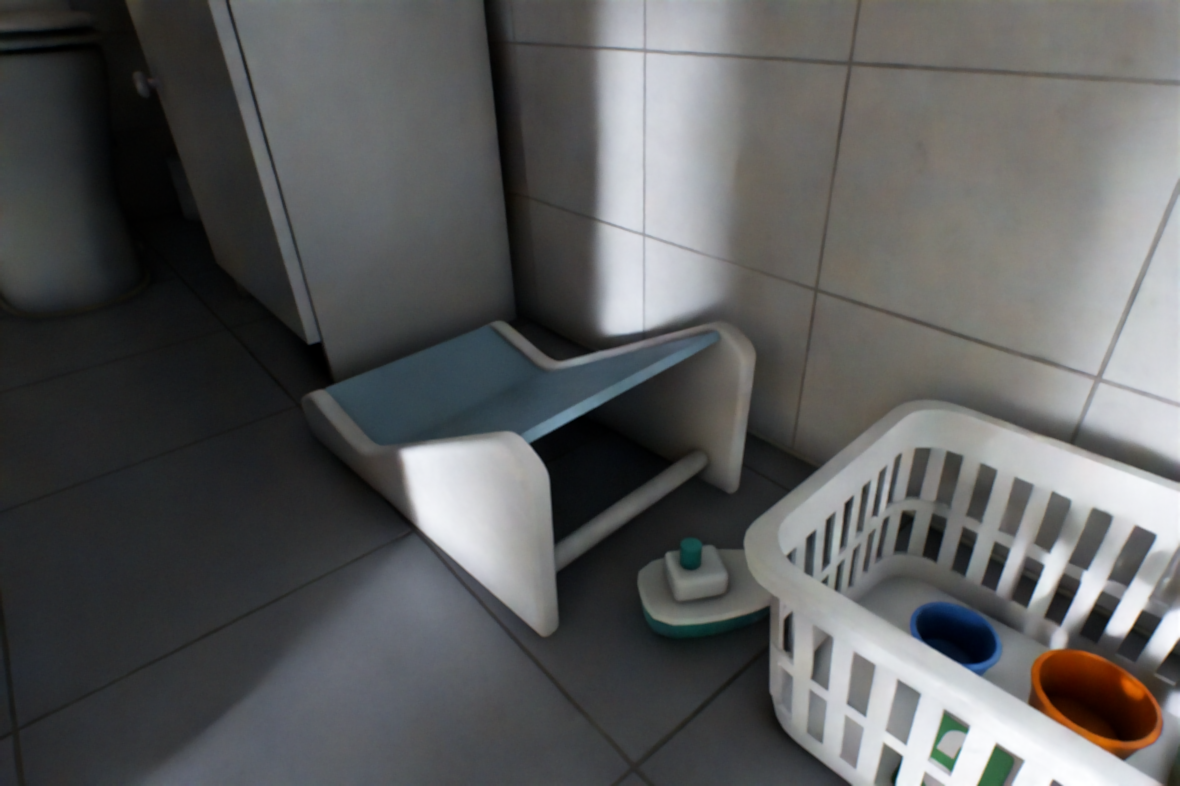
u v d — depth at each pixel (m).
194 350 1.045
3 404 0.917
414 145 0.889
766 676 0.528
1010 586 0.546
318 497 0.731
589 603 0.595
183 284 1.288
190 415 0.882
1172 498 0.446
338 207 0.856
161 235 1.559
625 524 0.682
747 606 0.541
